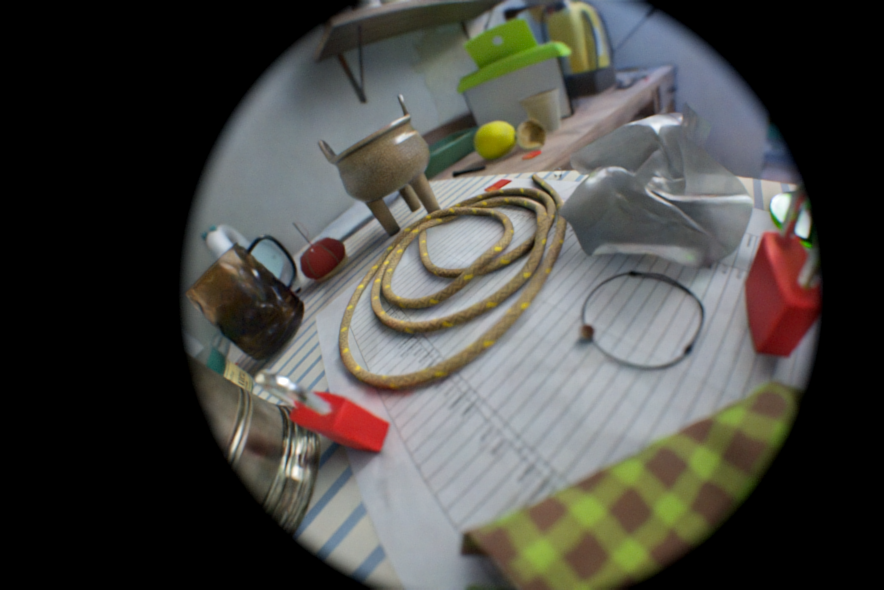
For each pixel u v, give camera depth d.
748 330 0.095
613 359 0.113
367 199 0.283
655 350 0.109
